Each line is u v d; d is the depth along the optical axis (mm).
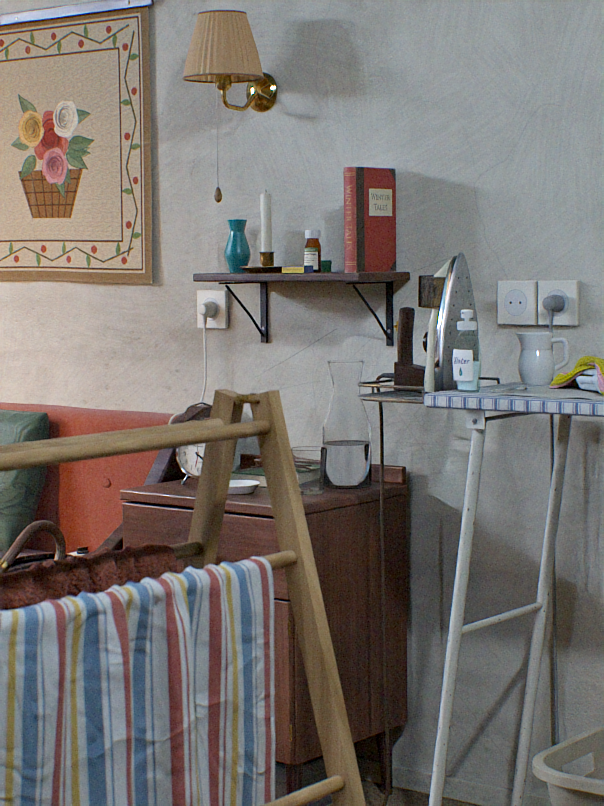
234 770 1730
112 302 3970
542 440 3290
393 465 3481
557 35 3204
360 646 3370
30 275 4119
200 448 3457
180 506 3557
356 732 3372
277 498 1809
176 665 1634
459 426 3405
